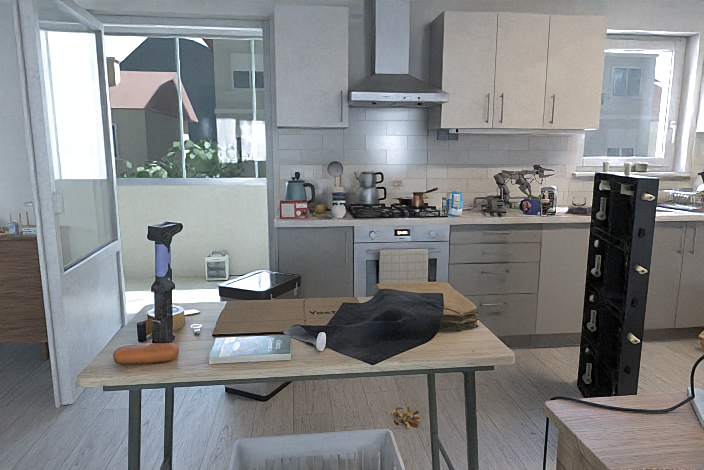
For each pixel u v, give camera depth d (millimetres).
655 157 3919
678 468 891
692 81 3768
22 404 2592
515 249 3151
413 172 3586
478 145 3612
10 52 3139
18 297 2993
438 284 1835
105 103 3277
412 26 3421
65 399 2572
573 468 1067
